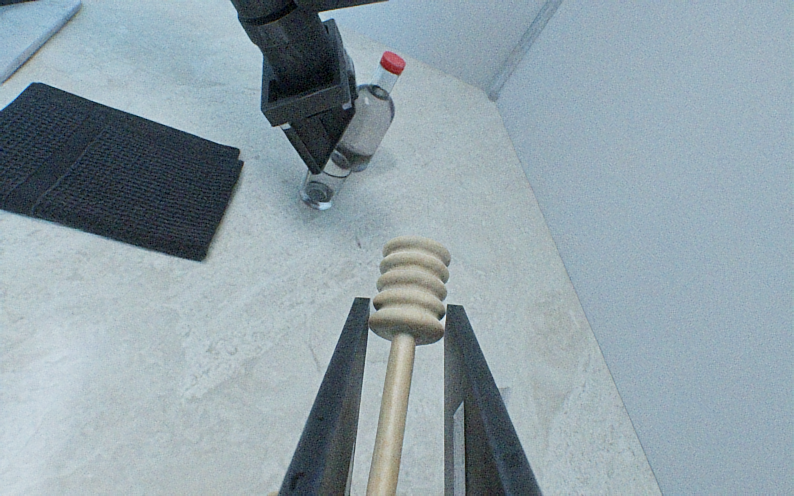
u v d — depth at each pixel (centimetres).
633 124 61.4
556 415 46.5
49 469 25.2
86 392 28.4
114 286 33.5
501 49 92.5
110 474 26.4
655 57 60.7
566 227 68.6
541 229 71.0
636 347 53.0
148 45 54.0
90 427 27.3
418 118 75.7
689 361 47.0
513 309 54.5
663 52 59.6
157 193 39.6
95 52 48.8
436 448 37.5
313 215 48.5
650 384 50.3
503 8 85.9
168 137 44.8
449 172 68.8
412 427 37.7
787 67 45.0
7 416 25.8
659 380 49.5
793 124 43.3
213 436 30.2
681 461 45.4
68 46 47.5
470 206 65.3
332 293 42.9
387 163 62.2
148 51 53.2
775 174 43.7
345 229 49.5
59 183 35.7
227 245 40.7
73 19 50.6
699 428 44.6
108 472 26.4
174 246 36.8
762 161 45.1
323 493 5.0
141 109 46.6
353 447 9.0
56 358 28.8
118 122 43.0
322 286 42.8
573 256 65.9
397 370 10.1
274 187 48.5
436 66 94.5
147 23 56.7
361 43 84.7
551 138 77.2
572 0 81.1
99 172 38.2
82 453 26.4
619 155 62.4
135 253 36.0
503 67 95.1
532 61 88.5
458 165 71.7
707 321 46.3
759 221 44.0
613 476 44.8
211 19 64.7
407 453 36.0
